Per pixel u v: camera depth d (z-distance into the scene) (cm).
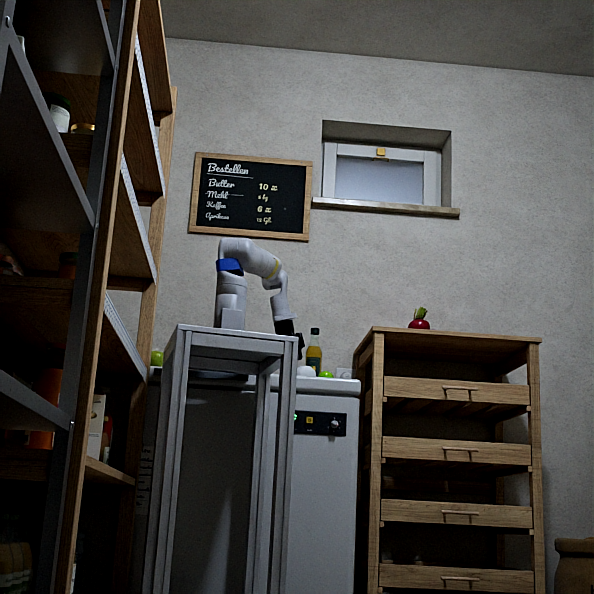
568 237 366.4
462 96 380.4
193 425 258.1
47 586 146.0
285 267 351.5
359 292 351.5
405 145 392.1
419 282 354.9
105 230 165.3
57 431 151.4
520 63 381.1
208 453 256.2
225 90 370.9
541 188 371.6
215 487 253.7
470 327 351.6
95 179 166.7
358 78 378.3
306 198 358.8
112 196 167.3
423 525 328.4
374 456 287.8
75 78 202.1
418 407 317.7
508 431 341.2
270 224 355.1
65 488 149.9
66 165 133.2
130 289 262.8
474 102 380.1
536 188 371.4
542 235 365.6
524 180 371.9
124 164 180.8
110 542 246.9
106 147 166.6
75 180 140.8
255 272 264.3
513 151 375.3
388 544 325.3
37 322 190.9
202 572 247.0
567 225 367.9
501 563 323.1
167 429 211.3
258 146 365.1
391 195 385.4
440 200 386.6
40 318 186.8
